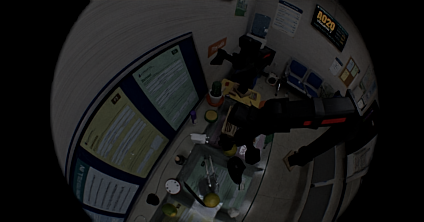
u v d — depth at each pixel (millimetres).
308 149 261
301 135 1422
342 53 609
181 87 404
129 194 203
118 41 130
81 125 83
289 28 1166
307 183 894
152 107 302
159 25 214
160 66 290
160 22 209
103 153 146
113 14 66
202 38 466
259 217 700
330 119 113
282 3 827
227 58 344
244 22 1007
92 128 120
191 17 305
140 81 241
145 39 203
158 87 306
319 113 126
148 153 306
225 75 1341
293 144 1322
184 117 463
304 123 160
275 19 1182
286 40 1394
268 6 1031
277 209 736
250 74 307
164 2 163
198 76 487
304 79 1736
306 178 952
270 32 1454
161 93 323
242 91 597
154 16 175
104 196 95
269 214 707
